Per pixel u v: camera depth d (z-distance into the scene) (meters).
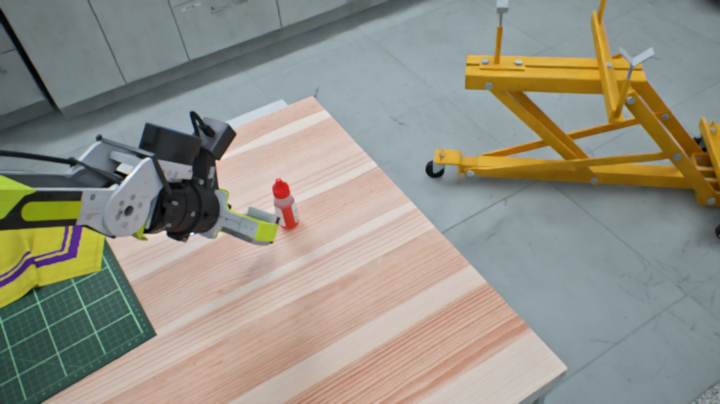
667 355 1.576
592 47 2.606
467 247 1.873
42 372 0.739
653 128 1.691
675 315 1.657
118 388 0.720
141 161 0.573
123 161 0.607
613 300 1.704
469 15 2.863
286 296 0.799
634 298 1.704
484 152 2.176
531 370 0.702
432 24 2.827
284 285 0.812
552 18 2.796
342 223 0.884
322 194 0.929
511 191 2.030
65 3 2.145
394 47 2.708
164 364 0.739
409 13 2.913
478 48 2.658
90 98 2.480
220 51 2.675
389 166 2.156
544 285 1.755
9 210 0.457
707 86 2.363
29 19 2.113
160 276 0.836
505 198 2.011
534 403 0.772
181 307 0.797
